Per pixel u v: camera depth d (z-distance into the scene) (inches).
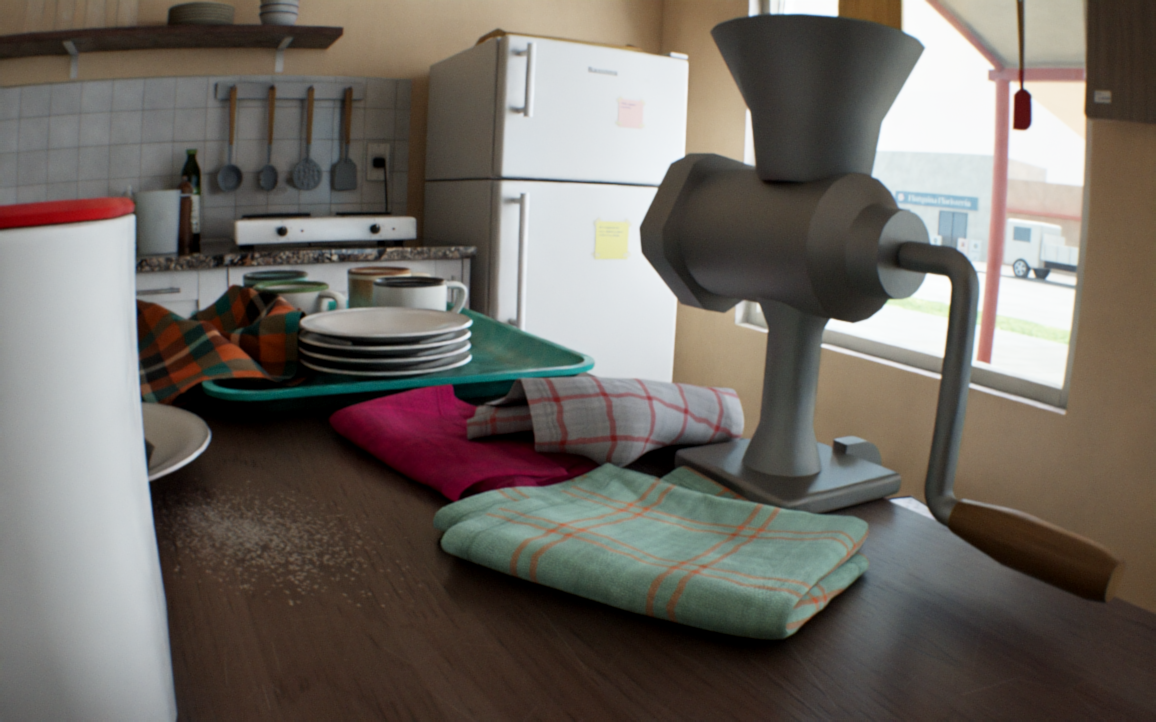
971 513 10.68
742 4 93.11
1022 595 10.13
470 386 19.29
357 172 92.03
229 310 23.29
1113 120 52.22
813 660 8.76
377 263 73.63
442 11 92.51
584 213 80.07
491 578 10.61
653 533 11.48
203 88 80.04
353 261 70.87
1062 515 61.97
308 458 14.87
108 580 5.29
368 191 93.29
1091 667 8.10
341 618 9.21
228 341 19.00
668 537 11.42
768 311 13.69
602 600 9.70
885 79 11.68
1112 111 52.03
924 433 76.04
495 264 76.90
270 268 68.51
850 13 74.27
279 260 67.32
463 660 8.56
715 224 13.86
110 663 5.32
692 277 15.13
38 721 4.89
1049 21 140.22
